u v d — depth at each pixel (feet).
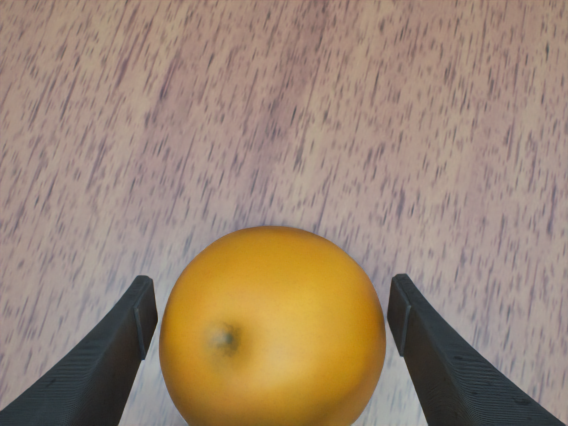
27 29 0.639
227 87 0.622
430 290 0.570
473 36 0.638
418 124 0.612
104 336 0.319
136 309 0.361
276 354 0.344
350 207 0.590
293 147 0.605
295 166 0.600
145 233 0.583
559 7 0.648
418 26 0.640
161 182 0.596
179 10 0.645
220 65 0.628
